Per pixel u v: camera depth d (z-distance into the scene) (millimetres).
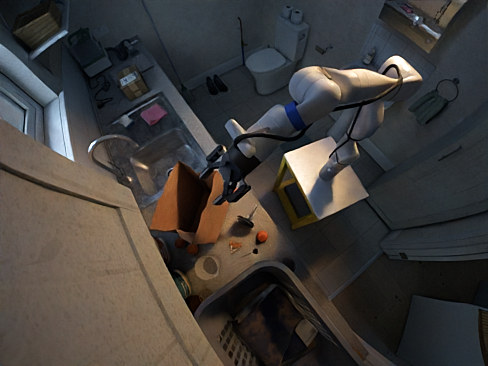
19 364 69
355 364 471
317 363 627
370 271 1571
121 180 921
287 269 569
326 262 1625
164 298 266
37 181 169
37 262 125
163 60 1895
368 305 1470
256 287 786
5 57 498
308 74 305
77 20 1106
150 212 928
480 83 727
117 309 182
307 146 1147
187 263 836
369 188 1718
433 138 1265
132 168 1020
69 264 160
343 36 1438
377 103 512
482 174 700
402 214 1429
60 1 784
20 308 85
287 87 2365
